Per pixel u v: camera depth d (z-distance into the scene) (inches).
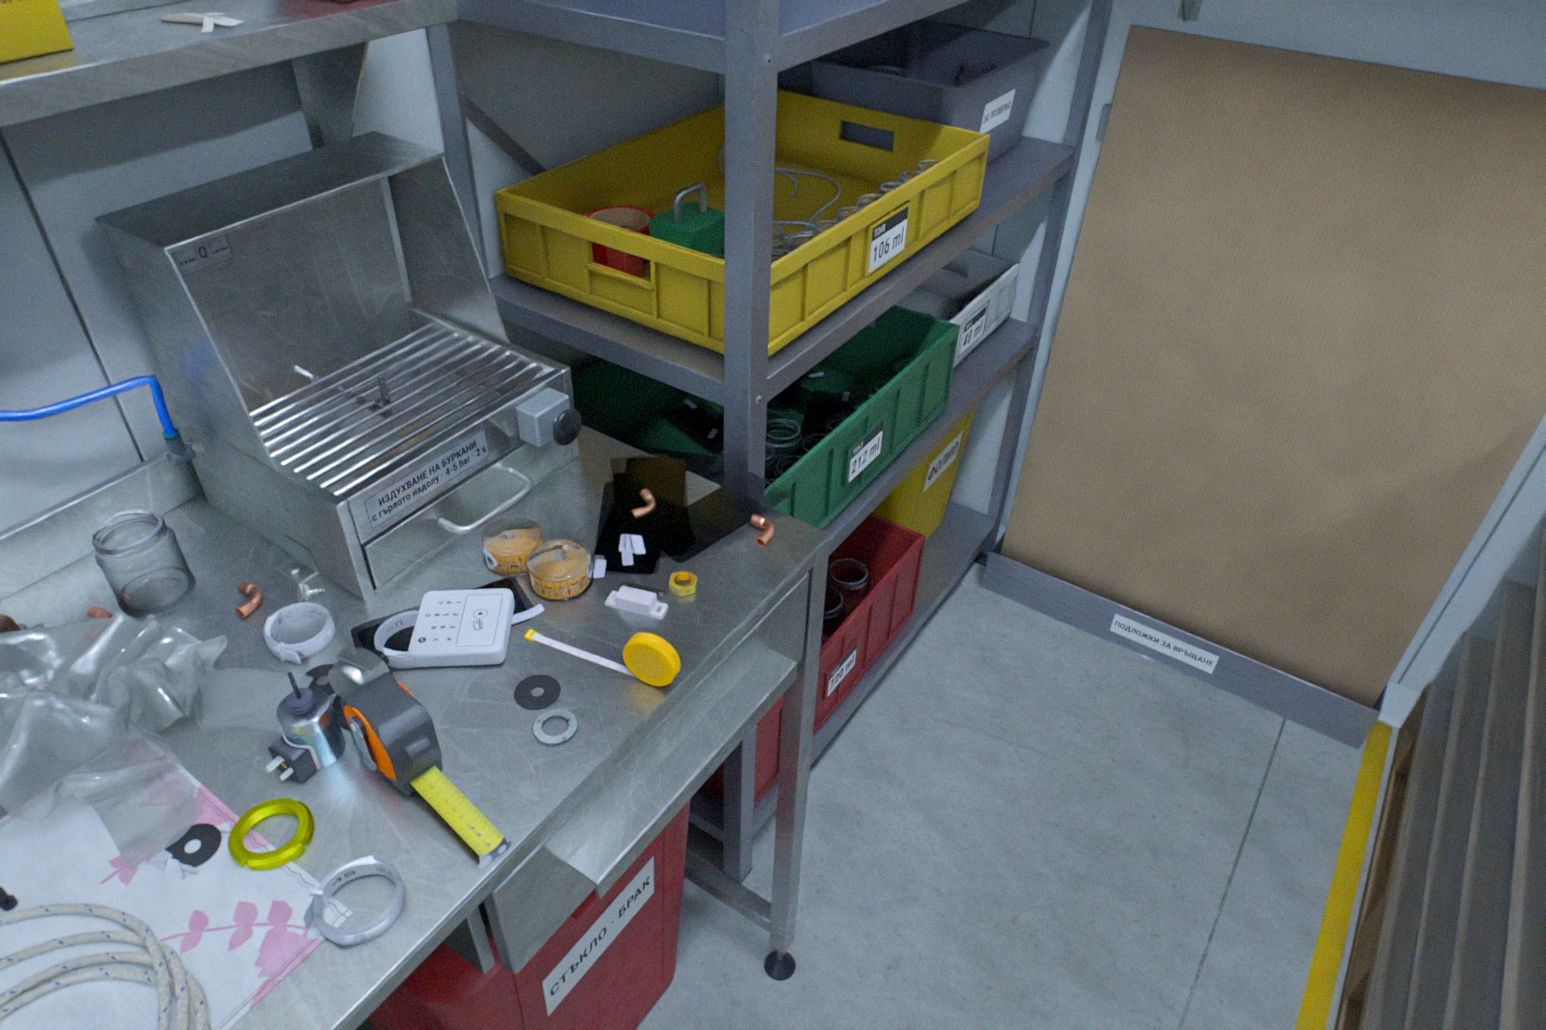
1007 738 77.44
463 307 43.97
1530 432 62.11
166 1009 24.79
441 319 45.07
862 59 67.37
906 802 72.61
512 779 31.03
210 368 34.62
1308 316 66.42
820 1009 60.59
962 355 73.49
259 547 39.34
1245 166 64.52
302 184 36.56
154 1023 24.87
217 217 34.01
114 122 34.51
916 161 60.22
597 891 31.94
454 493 38.83
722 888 60.86
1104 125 68.63
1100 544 83.20
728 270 40.38
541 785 30.89
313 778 30.84
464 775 31.10
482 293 42.69
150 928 26.40
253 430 35.16
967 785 73.89
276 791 30.43
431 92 44.83
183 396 37.29
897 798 72.87
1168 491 77.64
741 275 40.13
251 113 38.38
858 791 73.28
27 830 29.08
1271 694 79.13
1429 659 75.30
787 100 63.11
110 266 36.14
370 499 35.42
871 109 60.39
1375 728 78.90
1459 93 56.68
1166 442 75.99
